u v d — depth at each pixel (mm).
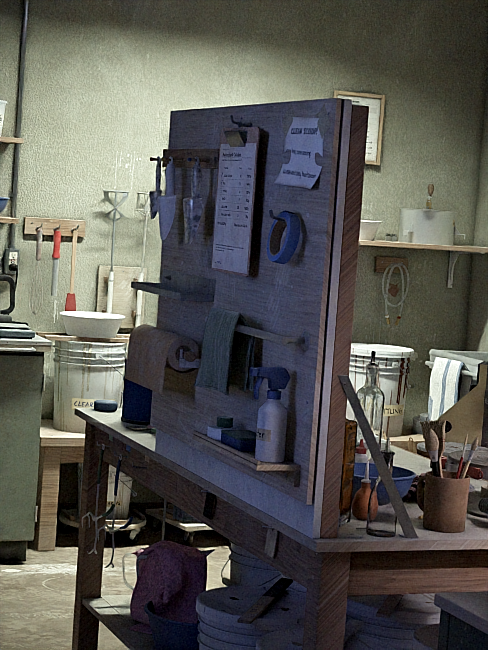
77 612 4801
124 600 4781
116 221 6740
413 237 6990
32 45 6534
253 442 3294
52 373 6704
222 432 3373
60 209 6646
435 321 7346
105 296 6732
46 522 6291
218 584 5959
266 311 3374
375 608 3890
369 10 7068
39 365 5985
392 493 3212
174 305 3928
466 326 7409
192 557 4503
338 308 3130
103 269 6717
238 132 3438
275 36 6918
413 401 7346
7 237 6576
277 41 6924
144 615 4473
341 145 3096
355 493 3521
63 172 6635
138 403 4542
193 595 4445
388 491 3208
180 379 3867
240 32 6857
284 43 6936
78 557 4812
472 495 3780
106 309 6740
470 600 2668
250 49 6882
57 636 5123
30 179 6587
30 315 6645
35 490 6028
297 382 3209
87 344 6338
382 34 7103
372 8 7072
